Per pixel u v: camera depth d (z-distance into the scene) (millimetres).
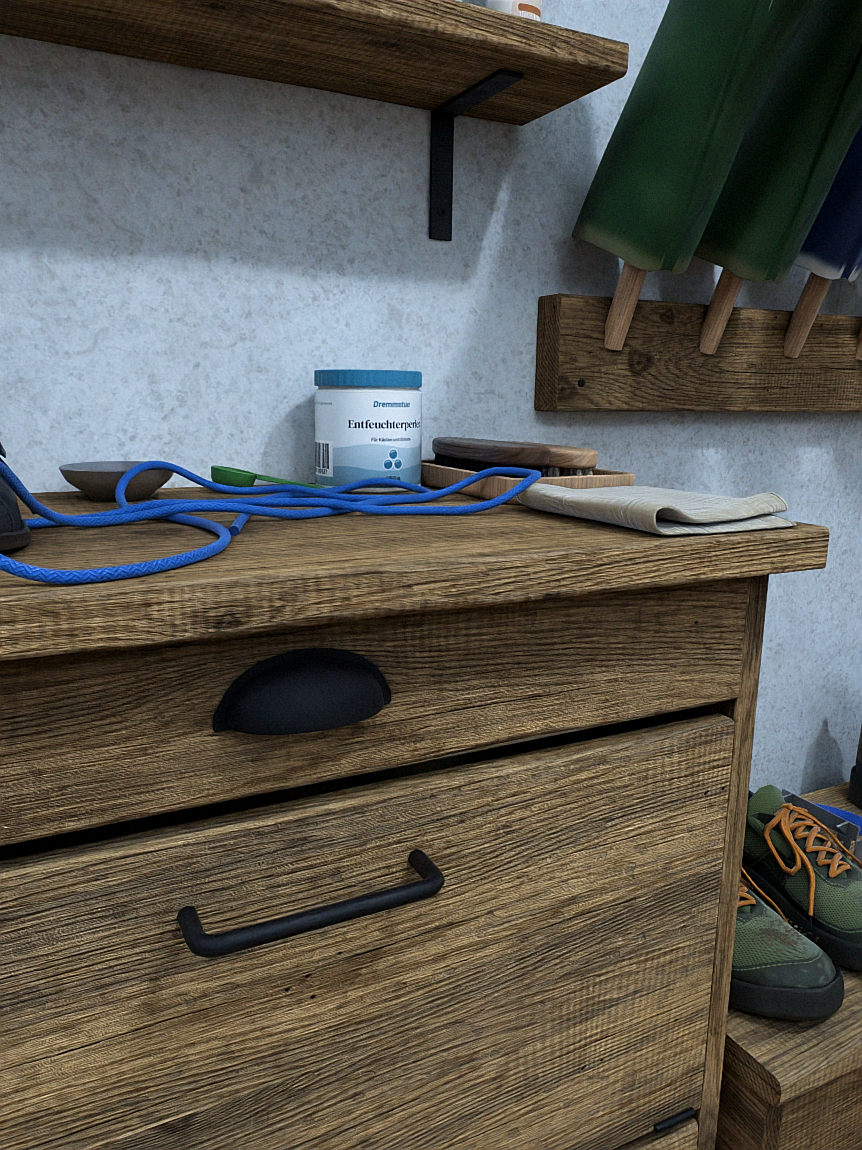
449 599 472
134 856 454
